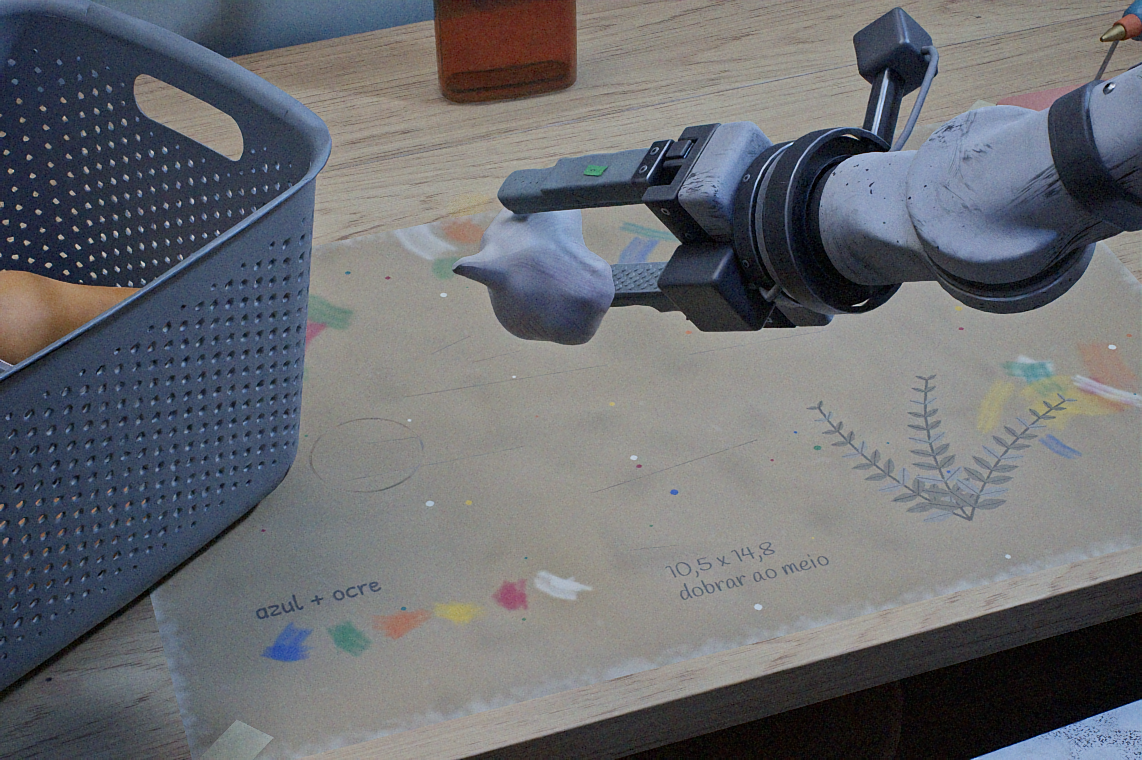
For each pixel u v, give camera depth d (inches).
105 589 42.06
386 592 44.13
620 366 49.62
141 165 46.58
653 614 43.53
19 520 38.88
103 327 37.93
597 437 47.73
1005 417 48.04
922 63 33.76
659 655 42.67
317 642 43.08
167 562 43.32
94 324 37.27
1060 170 28.50
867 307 32.78
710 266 33.18
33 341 44.84
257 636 43.23
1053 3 62.03
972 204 29.42
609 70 59.59
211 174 45.18
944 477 46.55
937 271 30.54
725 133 33.33
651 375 49.35
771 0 62.40
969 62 59.61
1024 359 49.59
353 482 46.71
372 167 56.08
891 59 33.66
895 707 56.44
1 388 36.67
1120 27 52.92
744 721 42.91
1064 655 83.11
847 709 56.40
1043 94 58.05
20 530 39.05
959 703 81.31
